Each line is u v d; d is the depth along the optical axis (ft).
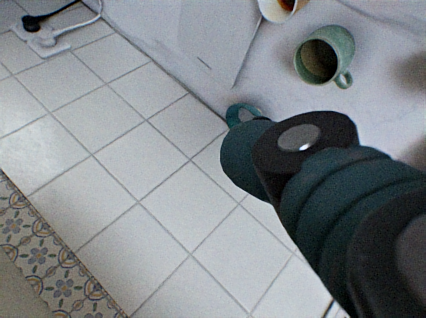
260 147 0.188
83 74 2.254
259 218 1.907
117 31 2.628
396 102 1.297
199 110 2.292
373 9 1.140
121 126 2.072
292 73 1.582
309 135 0.170
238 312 1.590
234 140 0.222
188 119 2.224
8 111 1.959
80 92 2.158
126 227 1.711
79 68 2.278
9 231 1.575
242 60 1.698
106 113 2.105
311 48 1.354
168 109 2.237
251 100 1.937
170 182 1.918
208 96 2.242
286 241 1.860
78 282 1.513
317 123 0.179
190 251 1.710
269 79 1.719
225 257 1.732
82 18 2.589
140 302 1.524
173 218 1.794
